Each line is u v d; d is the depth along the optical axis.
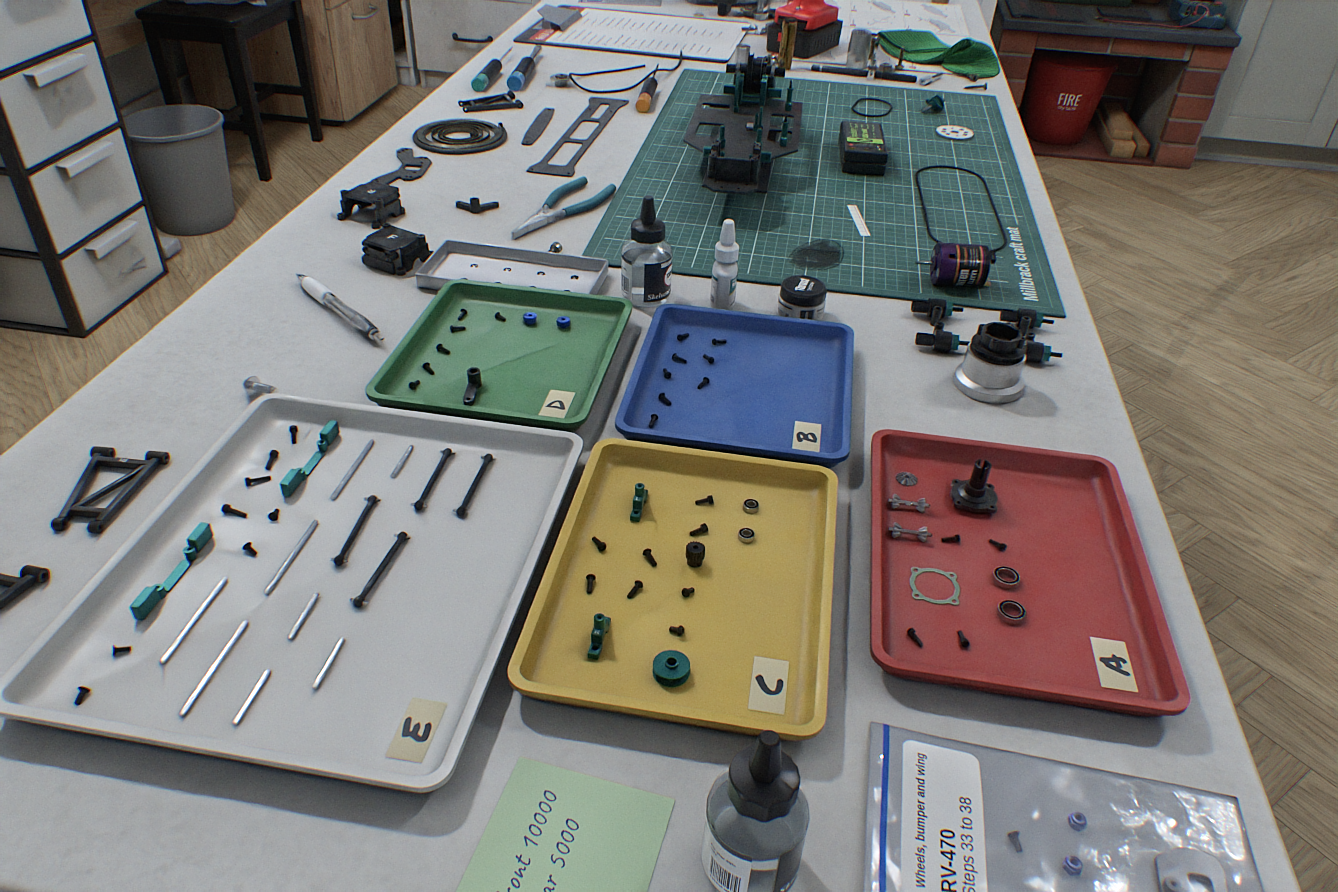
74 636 0.495
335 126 3.193
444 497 0.597
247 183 2.803
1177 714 0.472
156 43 2.620
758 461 0.615
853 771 0.456
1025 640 0.520
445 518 0.581
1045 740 0.474
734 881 0.391
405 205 0.949
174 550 0.552
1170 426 1.984
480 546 0.563
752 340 0.759
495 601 0.529
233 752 0.433
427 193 0.974
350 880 0.405
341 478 0.608
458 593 0.533
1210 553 1.680
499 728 0.468
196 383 0.692
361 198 0.903
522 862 0.414
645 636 0.513
